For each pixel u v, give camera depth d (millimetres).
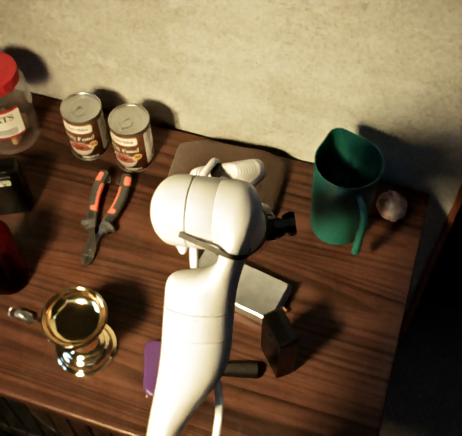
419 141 1283
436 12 1061
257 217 686
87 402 1140
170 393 709
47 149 1423
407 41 1118
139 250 1294
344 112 1285
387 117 1261
